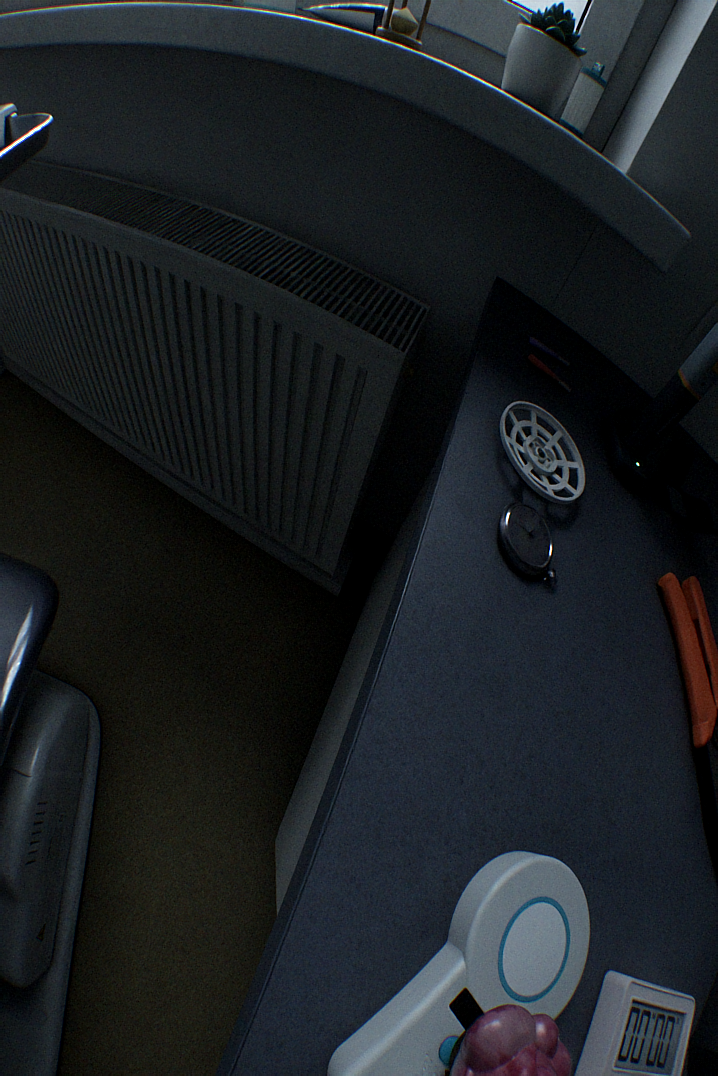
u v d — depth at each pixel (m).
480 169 0.375
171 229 0.440
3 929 0.336
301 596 0.979
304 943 0.127
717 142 0.227
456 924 0.138
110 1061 0.385
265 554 1.000
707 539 0.353
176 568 0.912
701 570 0.322
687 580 0.286
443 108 0.259
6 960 0.318
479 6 0.334
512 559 0.241
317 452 0.604
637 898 0.164
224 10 0.231
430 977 0.122
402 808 0.165
